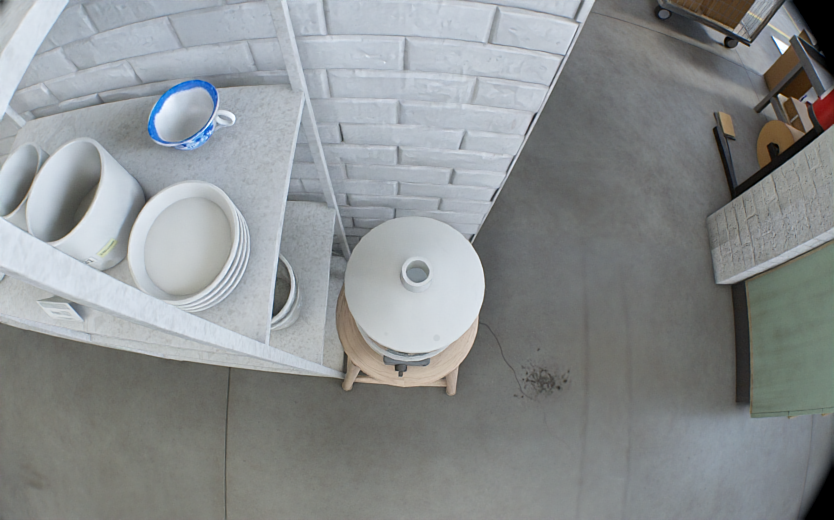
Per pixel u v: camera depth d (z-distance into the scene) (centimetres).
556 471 128.3
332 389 135.3
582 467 128.4
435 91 58.4
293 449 129.7
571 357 138.8
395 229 69.6
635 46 180.8
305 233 90.8
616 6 190.0
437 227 70.1
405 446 130.8
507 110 61.6
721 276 142.4
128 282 46.6
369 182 88.1
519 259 147.7
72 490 119.1
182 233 43.8
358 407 133.9
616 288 145.5
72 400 129.7
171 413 131.1
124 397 131.6
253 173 50.5
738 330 138.5
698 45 187.1
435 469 128.8
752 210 121.5
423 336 65.2
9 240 10.2
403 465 129.1
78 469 122.1
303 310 86.5
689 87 175.5
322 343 84.9
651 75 175.4
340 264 130.7
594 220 152.4
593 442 130.8
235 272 43.6
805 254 98.8
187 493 123.5
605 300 144.2
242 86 57.5
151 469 125.0
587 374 137.2
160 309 22.5
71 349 135.2
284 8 39.3
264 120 52.6
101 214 39.1
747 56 191.0
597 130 163.6
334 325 125.8
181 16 42.1
